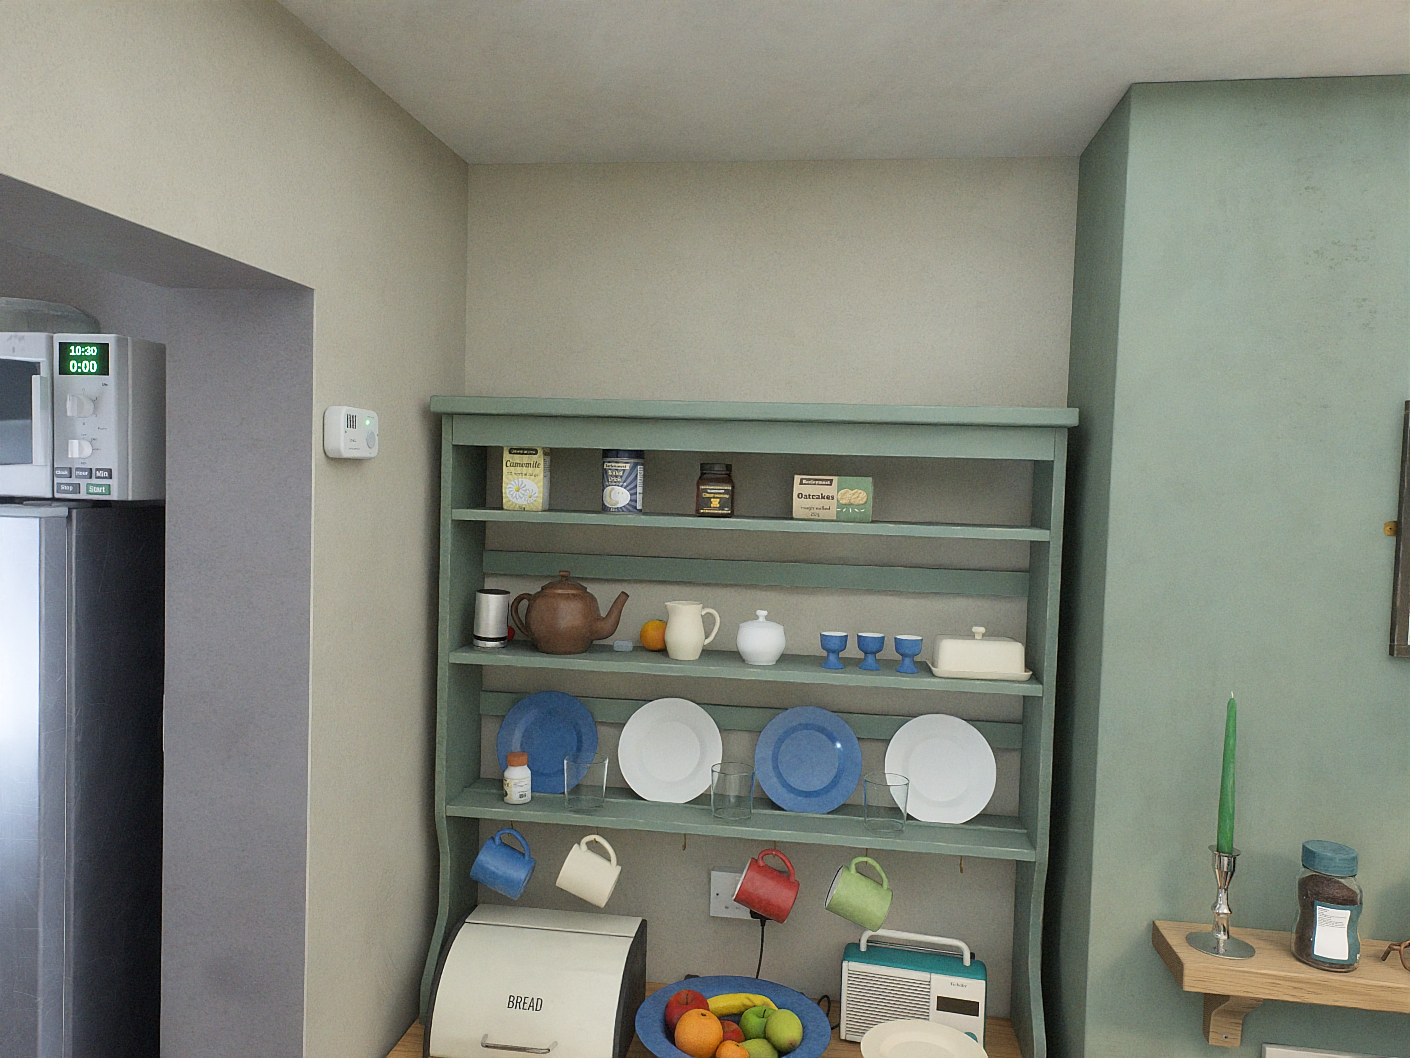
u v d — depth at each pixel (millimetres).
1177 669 1585
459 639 1950
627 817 1874
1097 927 1619
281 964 1551
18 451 1581
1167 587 1582
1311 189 1530
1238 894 1588
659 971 2082
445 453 1880
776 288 1989
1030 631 1890
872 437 1773
